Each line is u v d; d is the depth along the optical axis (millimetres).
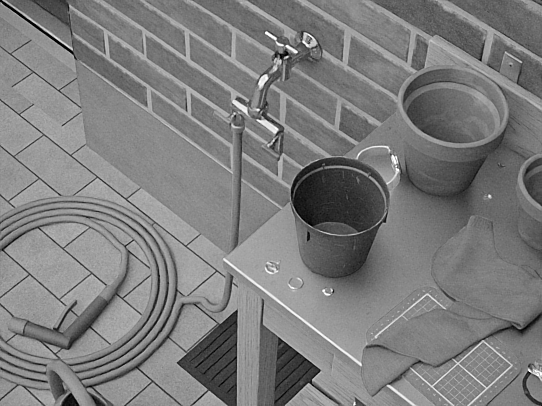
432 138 1494
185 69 2242
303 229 1455
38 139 2798
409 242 1565
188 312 2502
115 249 2600
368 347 1450
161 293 2510
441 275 1527
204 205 2536
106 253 2592
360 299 1505
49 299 2509
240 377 1798
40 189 2701
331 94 1955
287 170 2200
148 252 2577
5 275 2544
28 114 2849
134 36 2304
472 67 1629
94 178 2727
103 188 2709
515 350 1463
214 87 2207
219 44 2101
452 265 1527
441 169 1548
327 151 2066
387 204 1464
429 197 1616
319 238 1443
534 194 1571
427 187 1603
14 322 2426
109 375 2378
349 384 1539
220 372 2411
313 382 2118
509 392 1424
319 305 1497
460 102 1611
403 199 1612
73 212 2643
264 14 1950
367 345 1447
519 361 1449
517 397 1420
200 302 2484
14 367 2380
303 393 2095
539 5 1498
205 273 2568
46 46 3002
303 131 2081
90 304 2471
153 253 2587
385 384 1419
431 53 1674
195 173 2474
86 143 2783
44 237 2614
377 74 1829
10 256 2577
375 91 1860
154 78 2349
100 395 2193
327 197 1545
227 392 2382
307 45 1893
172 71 2281
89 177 2728
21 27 3045
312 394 2095
